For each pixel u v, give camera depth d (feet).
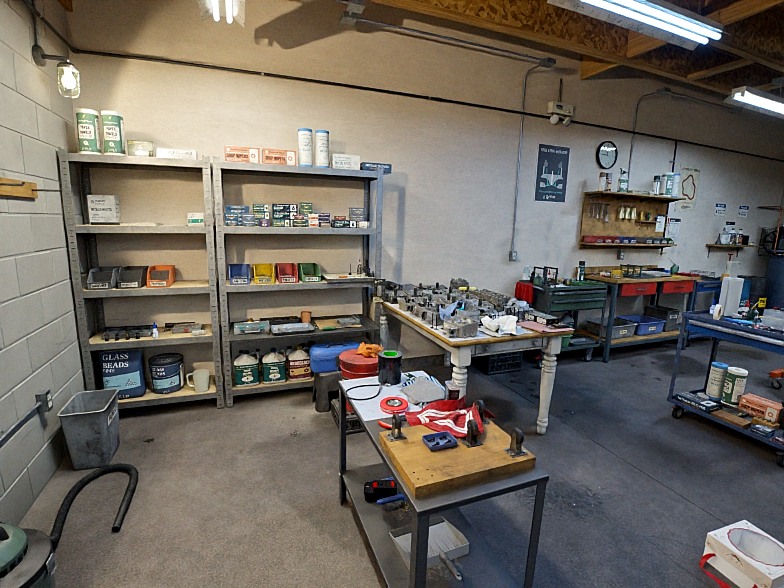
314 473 7.104
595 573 5.079
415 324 8.533
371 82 10.446
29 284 6.307
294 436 8.319
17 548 3.631
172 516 5.917
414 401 5.276
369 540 4.892
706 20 7.000
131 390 8.766
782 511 6.164
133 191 8.951
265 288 9.300
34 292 6.484
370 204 11.065
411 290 11.070
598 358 13.704
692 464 7.509
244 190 9.818
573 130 13.134
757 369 12.798
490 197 12.434
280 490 6.617
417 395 5.400
